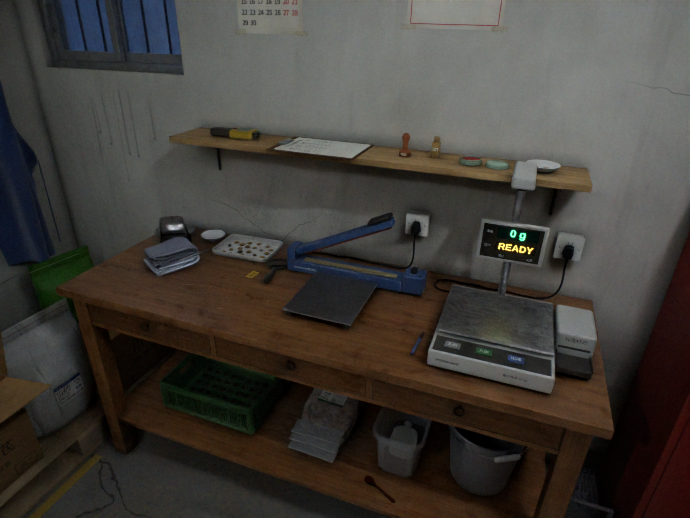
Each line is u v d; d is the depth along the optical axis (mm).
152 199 2231
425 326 1513
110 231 2424
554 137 1517
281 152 1661
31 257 2232
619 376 1779
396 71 1603
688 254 1450
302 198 1941
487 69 1503
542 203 1616
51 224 2397
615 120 1437
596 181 1527
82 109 2153
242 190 2029
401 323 1526
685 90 1345
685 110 1364
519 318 1423
